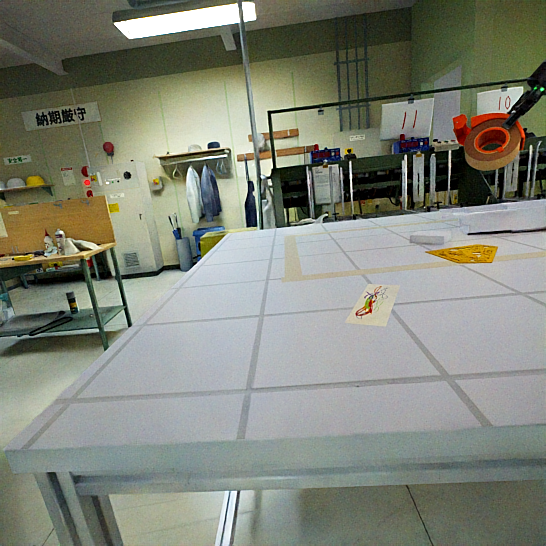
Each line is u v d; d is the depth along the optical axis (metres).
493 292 0.528
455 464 0.298
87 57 4.405
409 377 0.341
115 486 0.322
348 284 0.649
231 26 4.072
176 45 4.333
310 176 2.315
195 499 1.261
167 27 3.301
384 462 0.294
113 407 0.350
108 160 4.749
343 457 0.284
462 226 1.032
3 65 4.403
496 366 0.341
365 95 4.416
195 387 0.369
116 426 0.320
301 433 0.284
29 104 4.585
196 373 0.397
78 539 0.357
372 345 0.413
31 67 4.460
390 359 0.378
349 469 0.306
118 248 4.734
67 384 2.187
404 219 1.356
